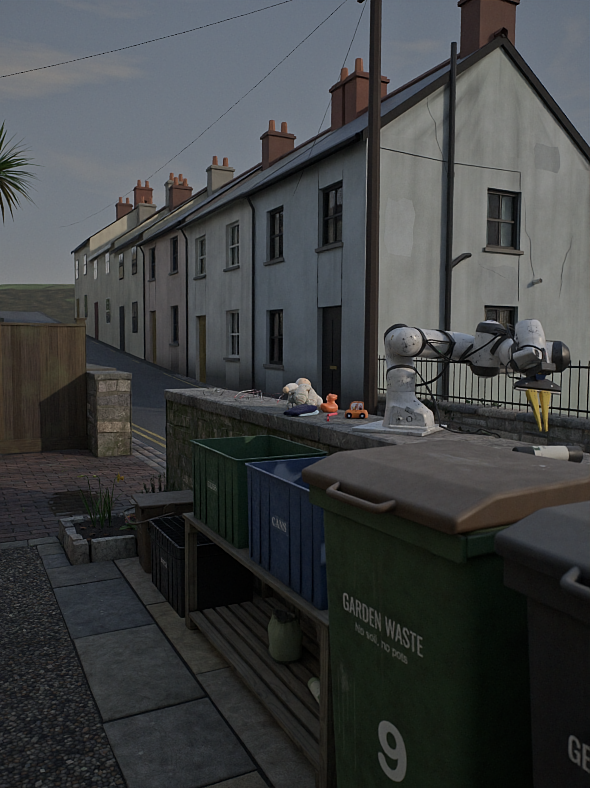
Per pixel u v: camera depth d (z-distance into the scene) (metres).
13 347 7.505
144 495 3.832
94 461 7.137
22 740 2.123
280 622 2.483
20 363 7.541
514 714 1.186
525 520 0.975
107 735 2.150
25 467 6.773
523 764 1.214
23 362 7.563
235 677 2.525
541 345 1.985
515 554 0.925
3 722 2.224
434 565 1.144
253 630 2.759
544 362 1.893
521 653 1.177
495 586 1.124
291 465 2.410
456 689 1.130
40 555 3.972
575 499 1.194
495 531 1.102
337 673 1.453
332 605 1.450
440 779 1.172
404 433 2.426
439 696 1.158
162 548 3.176
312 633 2.732
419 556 1.178
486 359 2.452
